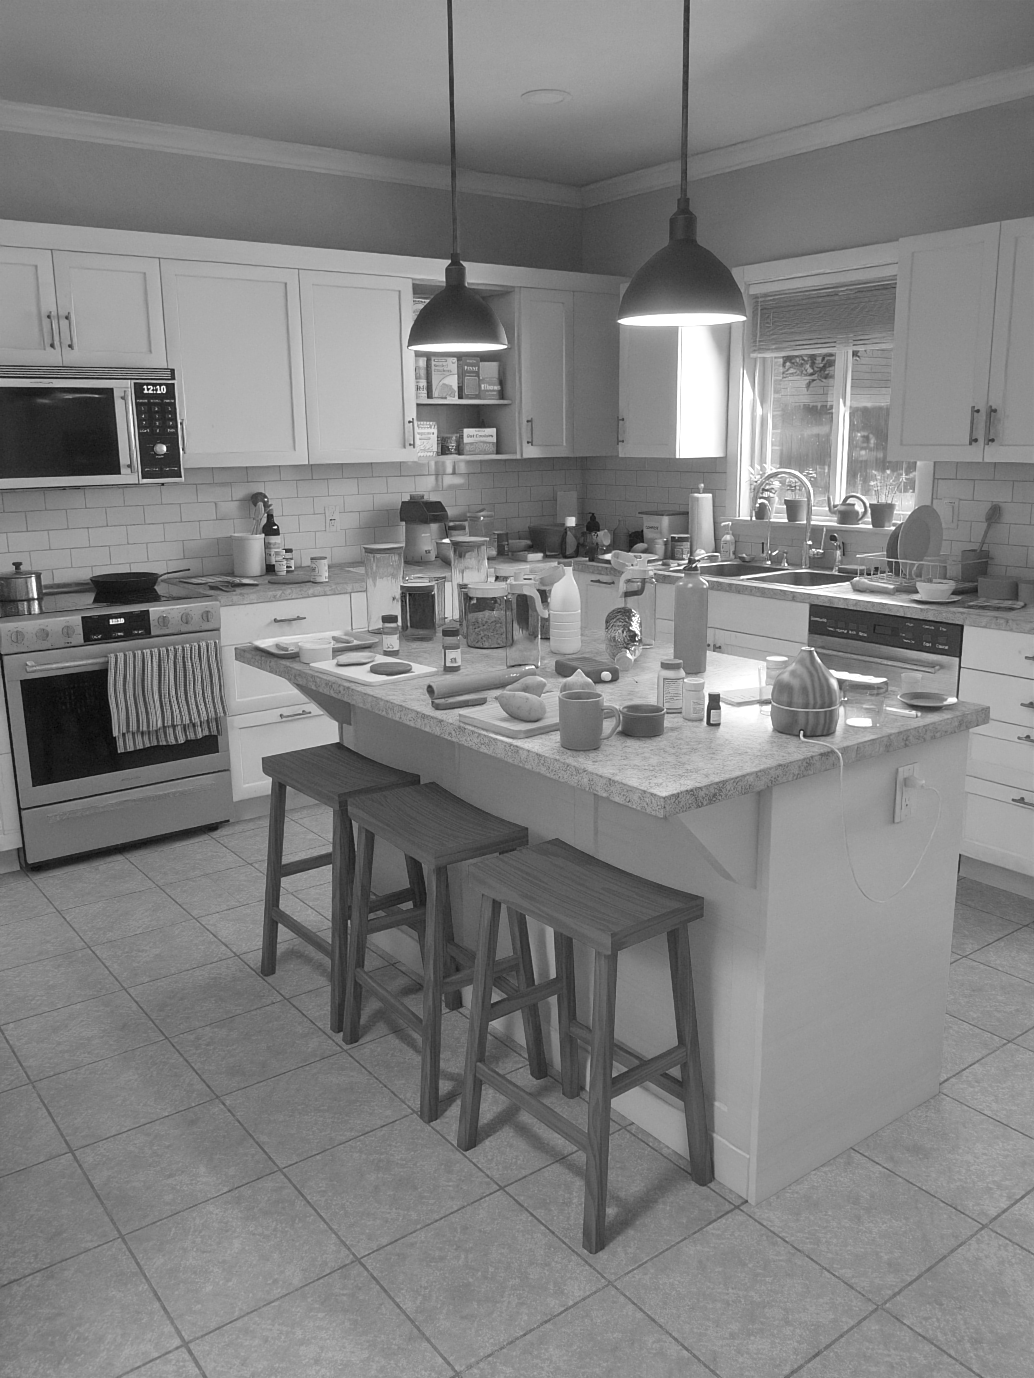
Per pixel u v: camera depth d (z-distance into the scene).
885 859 2.246
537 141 4.602
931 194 4.079
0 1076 2.667
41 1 3.036
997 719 3.498
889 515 4.409
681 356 4.776
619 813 2.360
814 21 3.276
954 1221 2.134
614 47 3.483
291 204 4.674
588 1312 1.926
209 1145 2.399
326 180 4.747
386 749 3.135
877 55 3.580
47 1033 2.860
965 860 3.773
